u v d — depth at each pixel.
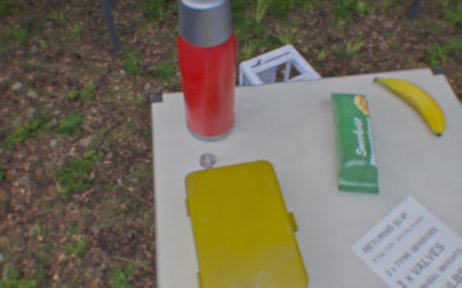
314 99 0.882
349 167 0.721
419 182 0.769
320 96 0.887
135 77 1.885
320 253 0.693
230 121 0.799
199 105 0.738
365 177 0.726
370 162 0.717
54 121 1.744
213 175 0.684
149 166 1.617
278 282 0.586
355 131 0.751
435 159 0.797
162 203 0.745
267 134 0.831
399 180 0.771
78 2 2.188
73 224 1.483
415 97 0.845
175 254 0.692
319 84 0.906
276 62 1.532
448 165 0.790
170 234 0.712
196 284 0.664
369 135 0.753
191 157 0.800
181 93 0.892
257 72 1.505
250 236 0.624
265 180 0.678
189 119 0.790
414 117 0.855
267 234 0.626
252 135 0.829
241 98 0.884
